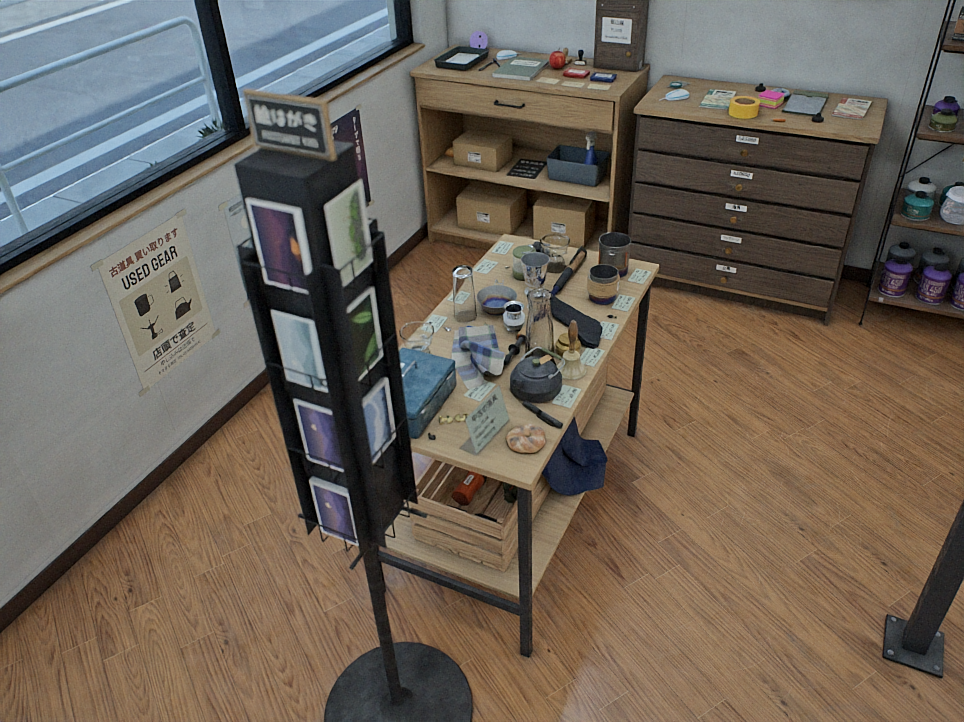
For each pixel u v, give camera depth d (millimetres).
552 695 2173
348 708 2147
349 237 1269
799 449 2885
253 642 2342
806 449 2883
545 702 2158
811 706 2119
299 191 1171
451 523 2232
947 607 2081
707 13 3411
